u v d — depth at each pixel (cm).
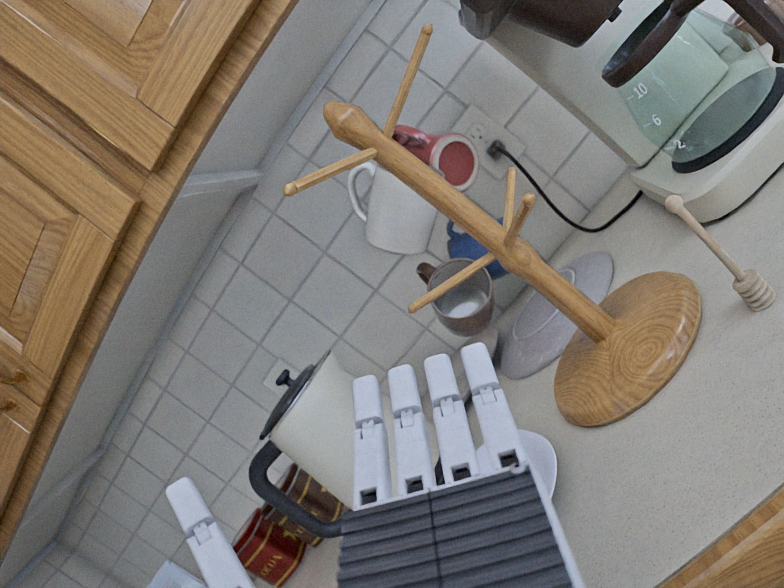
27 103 49.9
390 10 70.0
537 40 52.0
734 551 22.2
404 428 22.4
